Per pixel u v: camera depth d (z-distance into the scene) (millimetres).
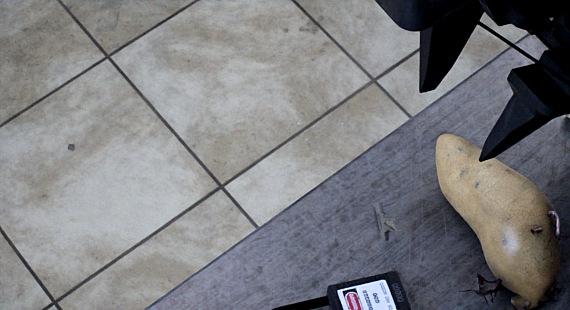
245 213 1738
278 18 1918
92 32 1905
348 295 703
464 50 1886
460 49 609
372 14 1922
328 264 735
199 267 1694
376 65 1871
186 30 1906
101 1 1937
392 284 707
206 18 1918
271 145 1797
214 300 723
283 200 1749
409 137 782
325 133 1807
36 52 1886
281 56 1880
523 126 577
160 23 1913
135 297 1670
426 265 735
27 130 1811
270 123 1816
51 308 1660
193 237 1718
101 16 1921
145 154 1789
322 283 729
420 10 468
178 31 1905
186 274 1688
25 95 1844
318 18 1918
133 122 1818
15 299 1667
